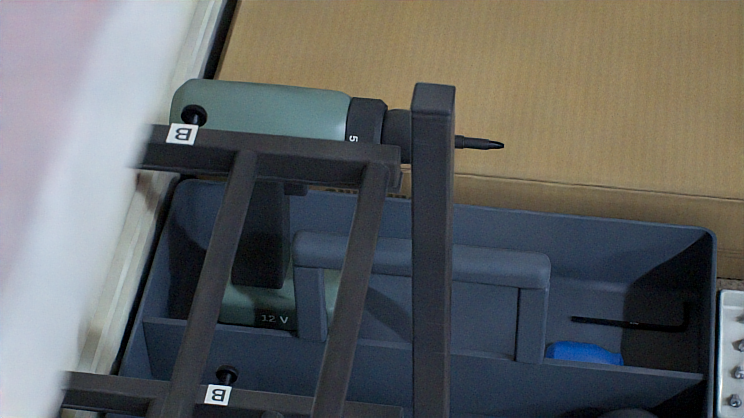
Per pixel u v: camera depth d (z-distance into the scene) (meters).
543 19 1.438
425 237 0.832
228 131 0.797
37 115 0.197
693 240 1.308
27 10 0.209
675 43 1.415
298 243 1.168
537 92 1.380
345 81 1.392
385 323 1.336
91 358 1.203
